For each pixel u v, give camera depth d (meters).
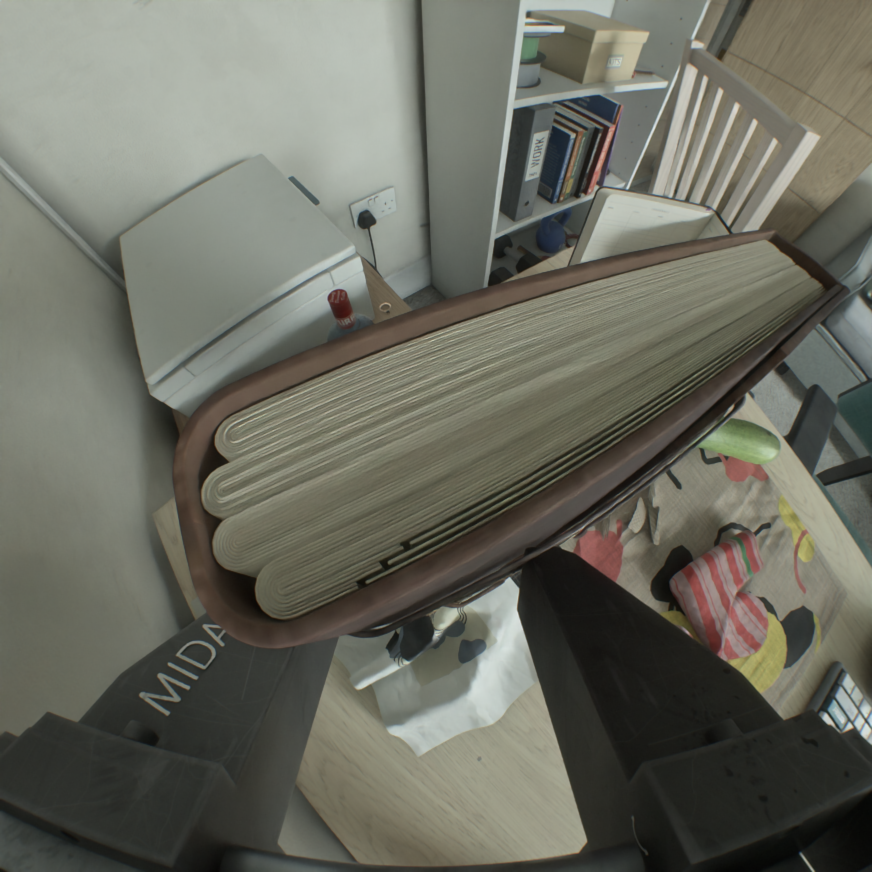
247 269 0.410
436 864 0.209
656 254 0.053
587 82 0.581
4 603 0.136
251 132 0.536
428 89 0.632
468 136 0.656
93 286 0.458
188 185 0.543
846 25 0.564
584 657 0.059
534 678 0.272
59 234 0.397
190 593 0.300
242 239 0.433
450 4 0.421
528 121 0.616
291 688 0.057
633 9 0.564
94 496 0.275
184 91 0.399
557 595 0.079
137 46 0.303
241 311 0.387
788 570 0.291
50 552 0.192
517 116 0.627
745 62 0.906
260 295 0.392
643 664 0.055
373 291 0.595
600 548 0.313
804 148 0.280
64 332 0.335
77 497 0.251
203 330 0.378
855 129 0.747
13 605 0.142
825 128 0.833
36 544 0.183
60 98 0.289
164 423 0.513
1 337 0.224
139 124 0.395
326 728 0.259
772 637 0.268
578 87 0.571
